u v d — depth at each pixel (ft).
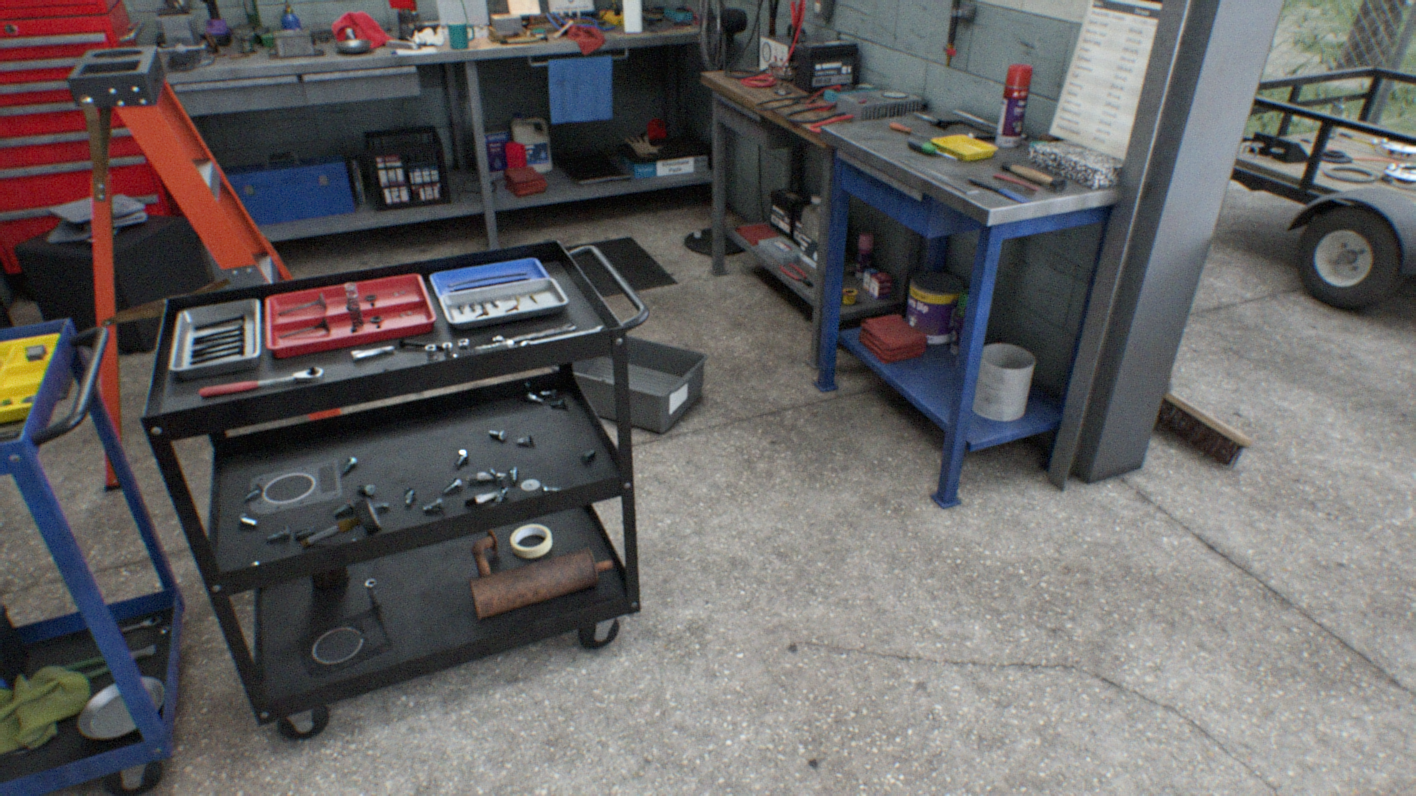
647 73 15.830
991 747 6.222
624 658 6.904
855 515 8.380
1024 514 8.393
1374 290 11.583
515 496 6.163
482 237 14.336
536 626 6.449
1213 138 7.179
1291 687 6.667
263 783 5.982
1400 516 8.369
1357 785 5.971
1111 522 8.294
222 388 5.153
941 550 7.964
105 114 7.635
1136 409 8.510
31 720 5.804
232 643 5.515
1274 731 6.335
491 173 14.618
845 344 10.013
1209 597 7.466
